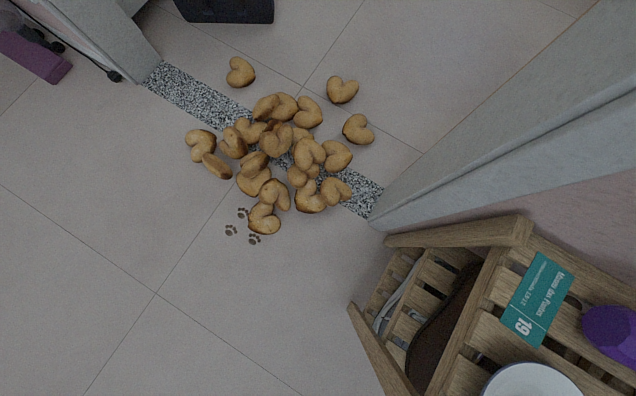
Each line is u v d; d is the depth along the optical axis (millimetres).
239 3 783
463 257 442
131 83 841
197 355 672
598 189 188
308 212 723
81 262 718
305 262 726
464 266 435
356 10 916
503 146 203
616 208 195
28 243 727
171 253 727
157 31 885
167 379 659
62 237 732
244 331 686
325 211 758
